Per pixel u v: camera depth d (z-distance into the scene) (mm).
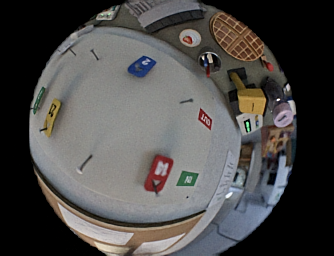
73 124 66
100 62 81
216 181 230
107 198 85
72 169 57
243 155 2101
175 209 143
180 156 140
